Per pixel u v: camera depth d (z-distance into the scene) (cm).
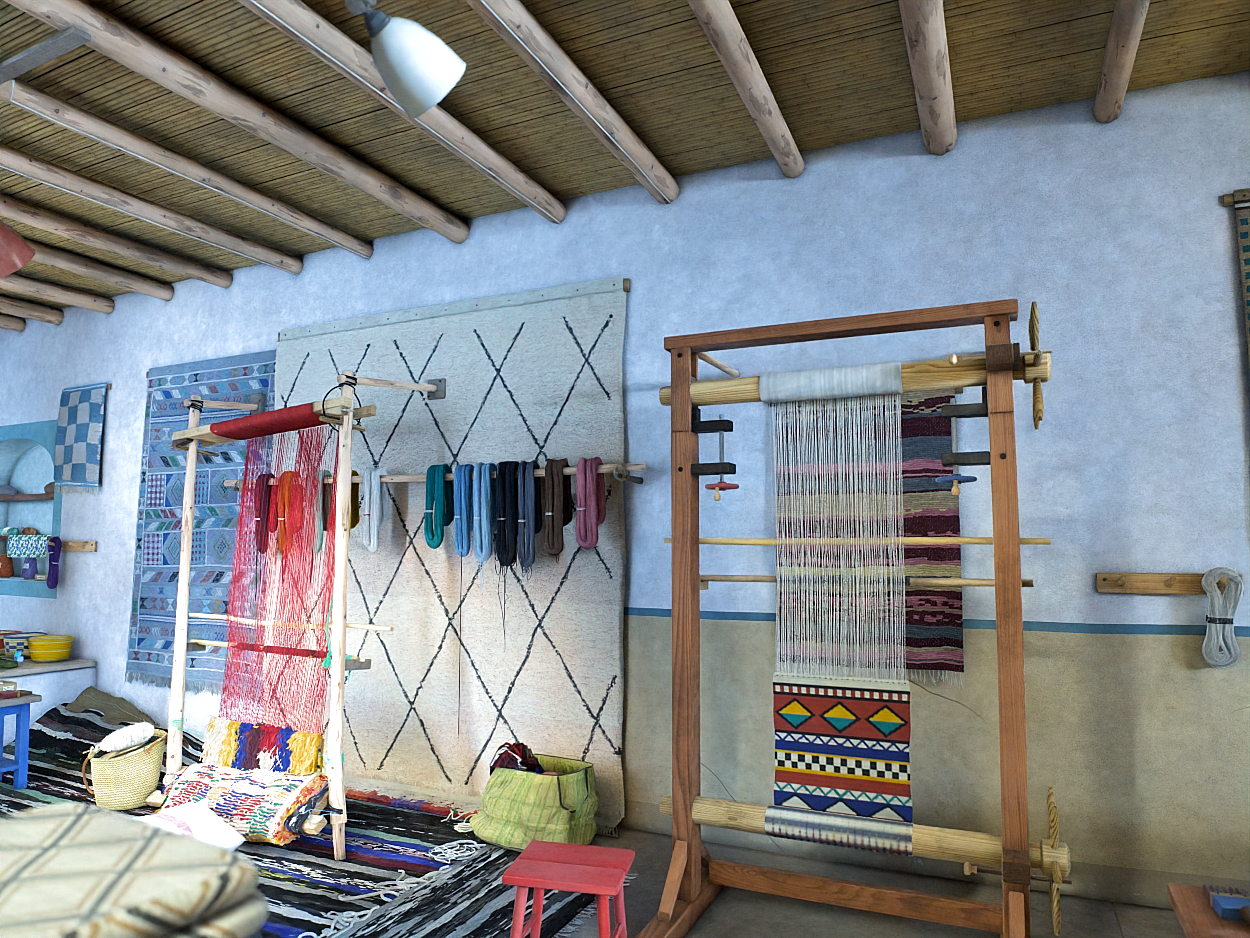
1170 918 253.1
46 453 594.2
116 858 71.1
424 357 409.0
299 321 453.9
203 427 394.5
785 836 245.8
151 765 365.5
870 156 324.6
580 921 257.2
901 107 303.5
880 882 287.1
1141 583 270.2
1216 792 257.3
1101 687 274.3
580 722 353.0
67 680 490.0
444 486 371.0
